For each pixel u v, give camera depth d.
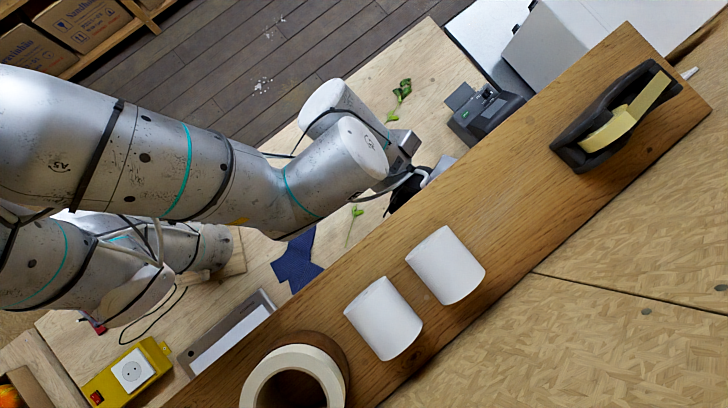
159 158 0.265
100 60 1.882
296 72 1.882
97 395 0.788
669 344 0.196
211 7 1.921
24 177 0.209
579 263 0.347
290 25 1.912
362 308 0.338
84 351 0.853
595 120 0.377
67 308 0.387
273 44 1.900
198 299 0.869
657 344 0.202
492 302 0.404
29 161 0.206
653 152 0.426
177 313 0.865
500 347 0.318
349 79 0.936
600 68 0.438
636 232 0.321
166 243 0.616
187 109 1.855
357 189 0.404
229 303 0.868
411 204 0.417
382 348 0.339
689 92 0.435
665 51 0.782
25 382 0.818
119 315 0.462
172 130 0.282
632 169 0.423
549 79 0.940
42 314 1.150
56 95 0.217
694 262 0.237
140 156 0.253
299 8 1.924
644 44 0.442
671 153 0.416
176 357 0.834
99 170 0.234
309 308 0.402
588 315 0.268
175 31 1.904
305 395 0.391
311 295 0.404
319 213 0.430
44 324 0.860
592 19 0.789
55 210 0.288
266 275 0.877
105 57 1.884
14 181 0.209
